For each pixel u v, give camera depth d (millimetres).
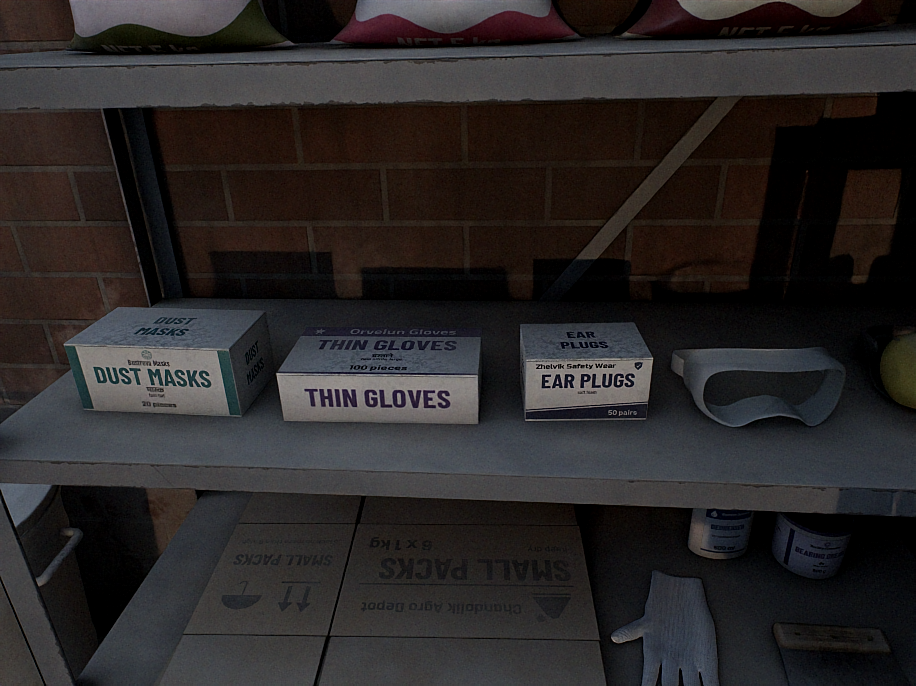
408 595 962
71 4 658
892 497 615
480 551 1036
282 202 1014
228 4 645
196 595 1020
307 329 817
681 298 1021
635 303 1015
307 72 502
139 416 761
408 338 786
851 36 559
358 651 879
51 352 1170
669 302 1015
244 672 857
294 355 754
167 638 951
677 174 943
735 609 968
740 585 1007
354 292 1067
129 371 746
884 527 1111
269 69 504
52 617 1045
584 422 723
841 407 736
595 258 1003
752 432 697
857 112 888
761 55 470
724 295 1013
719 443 681
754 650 905
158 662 916
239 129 972
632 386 707
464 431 714
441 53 525
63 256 1088
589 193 965
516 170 961
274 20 905
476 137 946
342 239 1031
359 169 981
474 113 932
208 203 1026
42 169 1027
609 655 904
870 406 736
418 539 1064
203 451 695
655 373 817
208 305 1057
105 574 1397
